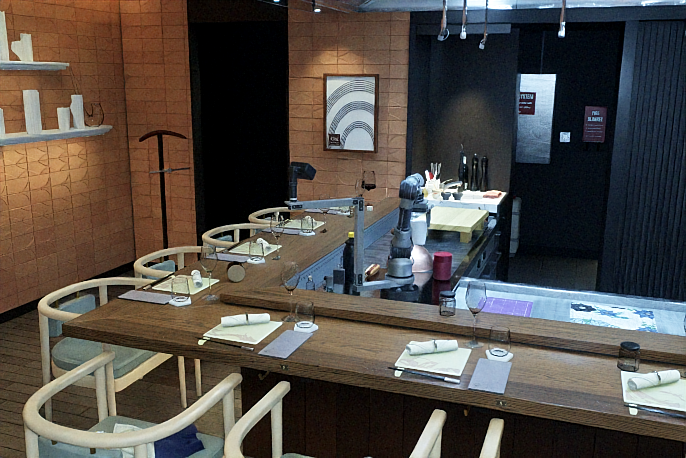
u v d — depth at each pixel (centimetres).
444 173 530.9
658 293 458.3
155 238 581.0
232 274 302.8
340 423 273.9
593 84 603.5
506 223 517.1
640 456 234.8
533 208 644.4
